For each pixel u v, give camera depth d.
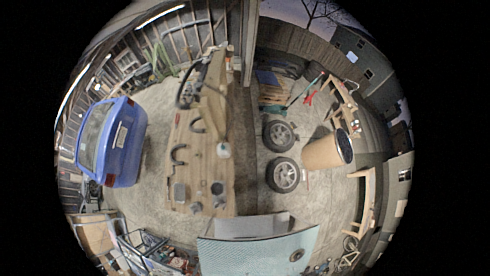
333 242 1.078
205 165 0.923
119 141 0.822
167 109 2.069
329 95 2.328
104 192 1.397
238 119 1.947
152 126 1.957
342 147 0.847
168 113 2.033
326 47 1.786
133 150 1.100
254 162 1.730
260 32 2.342
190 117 1.061
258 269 0.537
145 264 0.446
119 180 0.816
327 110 2.104
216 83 0.472
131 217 1.338
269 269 0.526
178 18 0.702
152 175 1.657
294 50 2.886
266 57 2.235
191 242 1.322
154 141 1.851
